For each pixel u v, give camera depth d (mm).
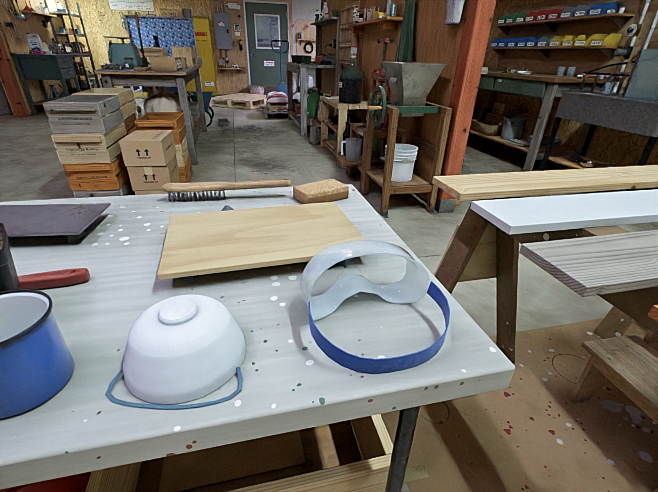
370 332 424
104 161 2370
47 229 579
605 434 1156
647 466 1068
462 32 2273
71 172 2365
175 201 769
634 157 3322
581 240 659
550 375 1366
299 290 494
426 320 446
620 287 543
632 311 695
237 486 737
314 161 3954
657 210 804
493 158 4294
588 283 532
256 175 3453
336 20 4739
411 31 2794
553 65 4051
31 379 311
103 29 8255
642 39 3150
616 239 667
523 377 1354
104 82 3202
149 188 2524
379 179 2757
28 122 5454
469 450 1096
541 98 3509
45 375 321
